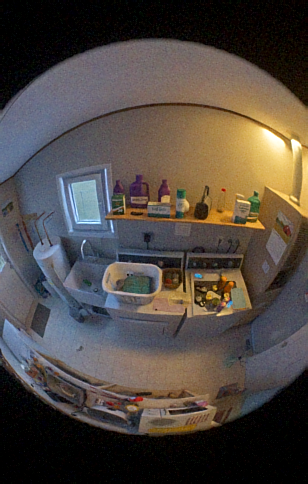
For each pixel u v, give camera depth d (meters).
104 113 0.752
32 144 0.583
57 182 1.170
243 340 1.325
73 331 1.494
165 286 1.283
